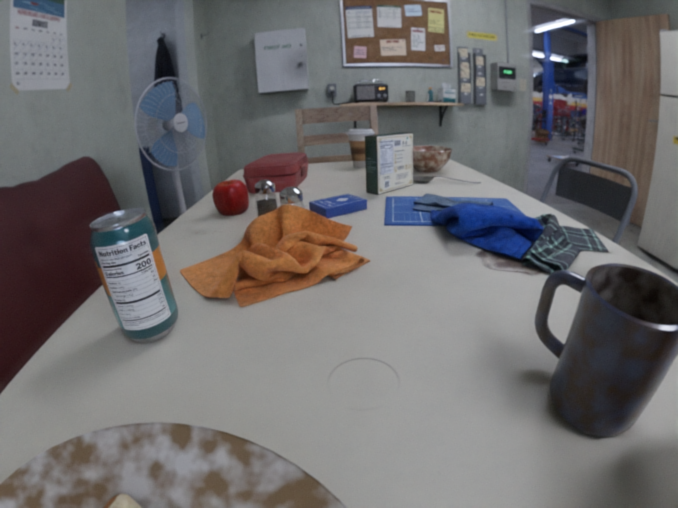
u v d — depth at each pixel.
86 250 0.854
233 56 2.420
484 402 0.205
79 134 0.996
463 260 0.413
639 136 2.193
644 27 1.753
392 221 0.557
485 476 0.152
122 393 0.219
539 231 0.432
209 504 0.135
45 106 0.791
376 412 0.209
